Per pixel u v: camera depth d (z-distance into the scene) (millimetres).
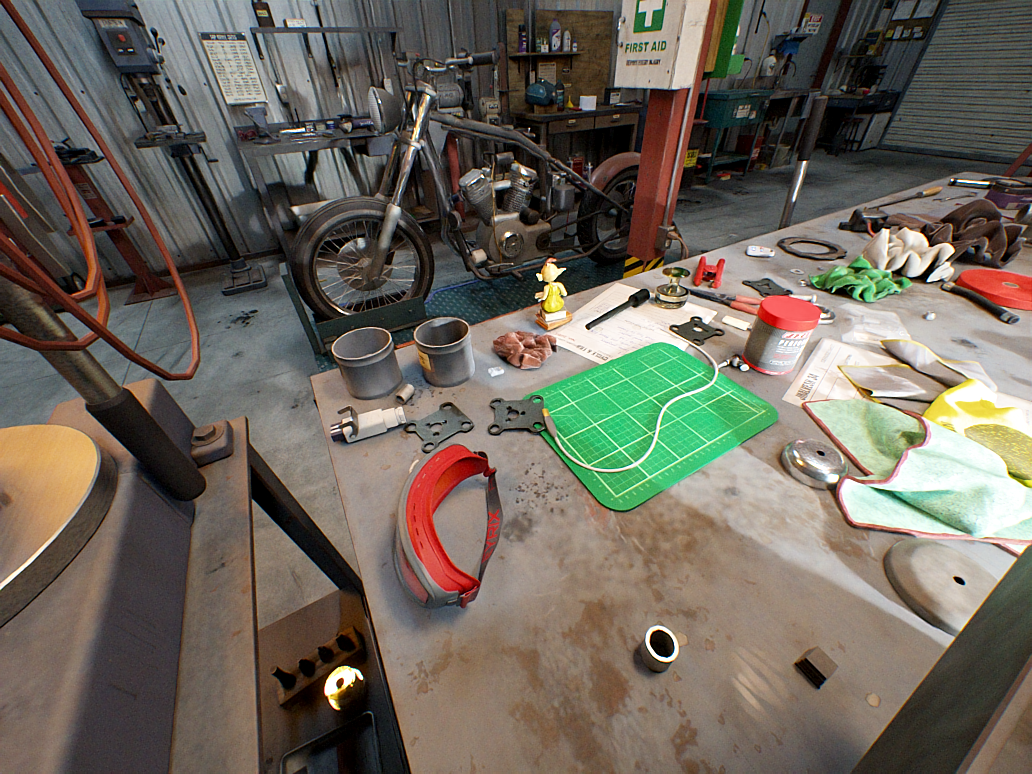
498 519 415
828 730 283
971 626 172
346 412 563
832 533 399
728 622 339
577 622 343
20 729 209
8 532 272
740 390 566
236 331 2494
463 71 3184
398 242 3670
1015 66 5007
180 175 2947
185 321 2616
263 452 1691
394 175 3668
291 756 667
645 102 4039
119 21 2067
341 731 692
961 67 5381
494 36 3479
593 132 4471
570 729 288
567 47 3693
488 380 609
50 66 316
